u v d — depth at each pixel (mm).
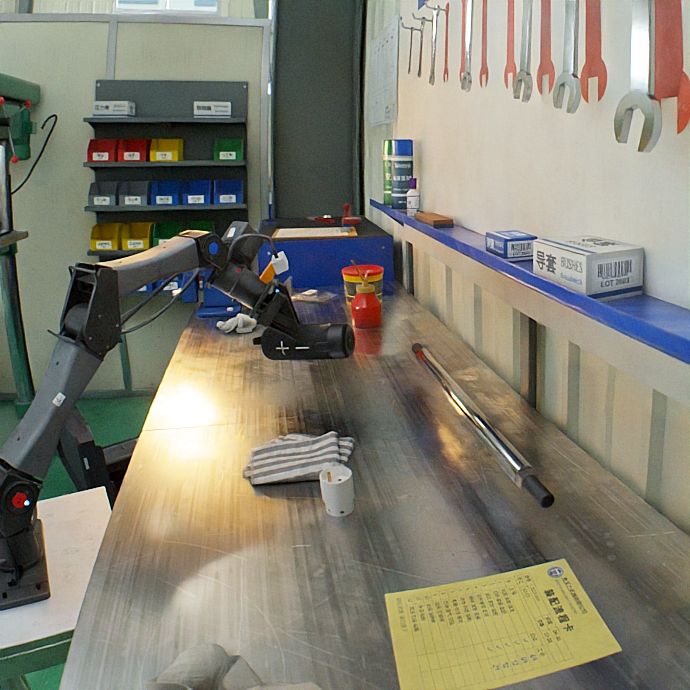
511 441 828
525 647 414
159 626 369
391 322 1437
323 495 604
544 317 893
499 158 1052
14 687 457
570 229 815
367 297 1383
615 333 711
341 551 537
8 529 433
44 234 2101
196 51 2454
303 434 774
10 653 328
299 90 2648
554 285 638
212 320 1344
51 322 2111
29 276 2059
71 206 2171
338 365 1114
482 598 480
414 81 1636
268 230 2002
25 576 431
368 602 461
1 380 1958
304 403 919
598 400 836
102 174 2238
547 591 493
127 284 684
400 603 464
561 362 943
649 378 645
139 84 2314
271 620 414
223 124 2528
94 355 614
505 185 1028
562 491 688
